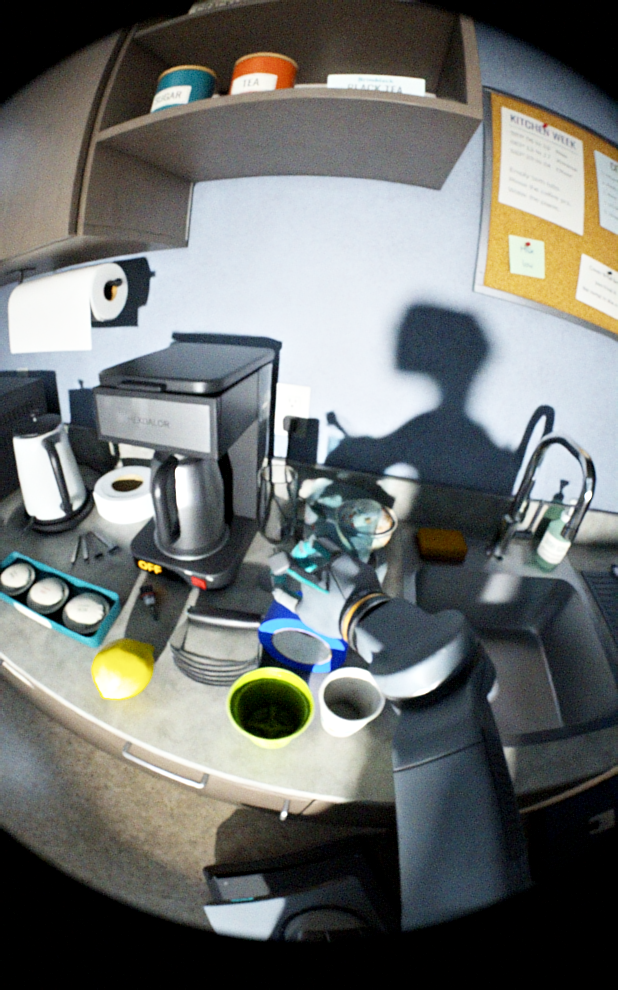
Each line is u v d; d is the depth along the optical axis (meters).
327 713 0.304
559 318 0.533
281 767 0.300
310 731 0.348
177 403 0.396
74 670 0.356
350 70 0.318
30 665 0.334
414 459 0.734
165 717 0.335
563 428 0.631
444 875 0.066
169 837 0.566
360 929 0.127
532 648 0.622
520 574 0.621
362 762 0.310
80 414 0.845
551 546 0.615
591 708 0.374
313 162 0.428
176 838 0.570
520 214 0.445
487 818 0.086
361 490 0.759
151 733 0.310
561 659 0.533
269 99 0.226
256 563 0.618
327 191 0.516
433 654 0.192
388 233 0.538
